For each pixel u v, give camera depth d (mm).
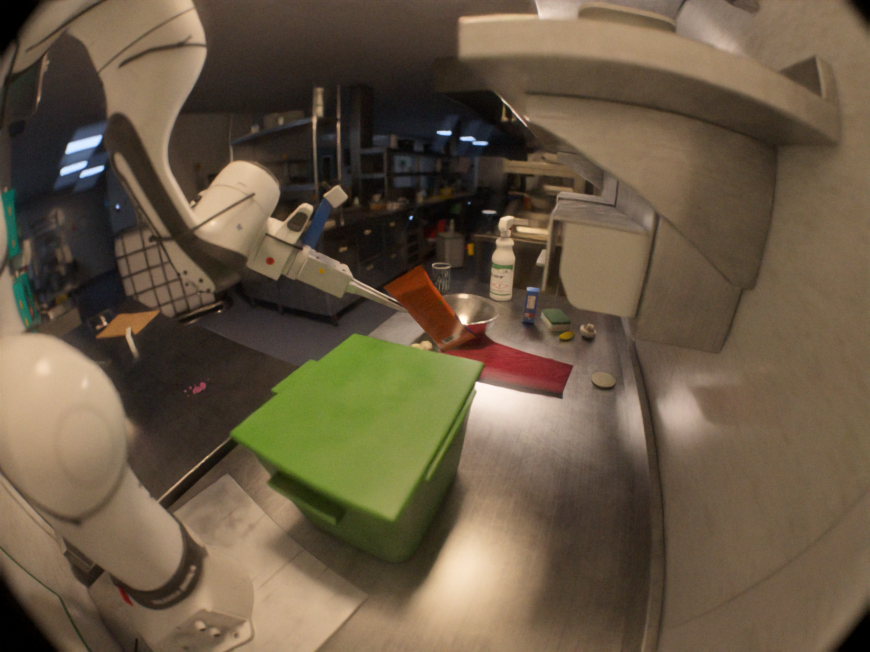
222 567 224
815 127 82
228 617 174
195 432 474
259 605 226
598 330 913
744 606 84
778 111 97
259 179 324
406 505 226
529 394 652
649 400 524
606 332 901
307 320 2888
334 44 1919
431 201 4216
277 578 269
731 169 200
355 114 3475
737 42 164
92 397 90
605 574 289
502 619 251
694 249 266
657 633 159
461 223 5467
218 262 283
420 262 4197
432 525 383
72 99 777
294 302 2779
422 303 561
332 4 1237
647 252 302
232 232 297
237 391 602
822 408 107
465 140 10888
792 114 90
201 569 182
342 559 322
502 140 10234
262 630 195
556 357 781
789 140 129
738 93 107
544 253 508
